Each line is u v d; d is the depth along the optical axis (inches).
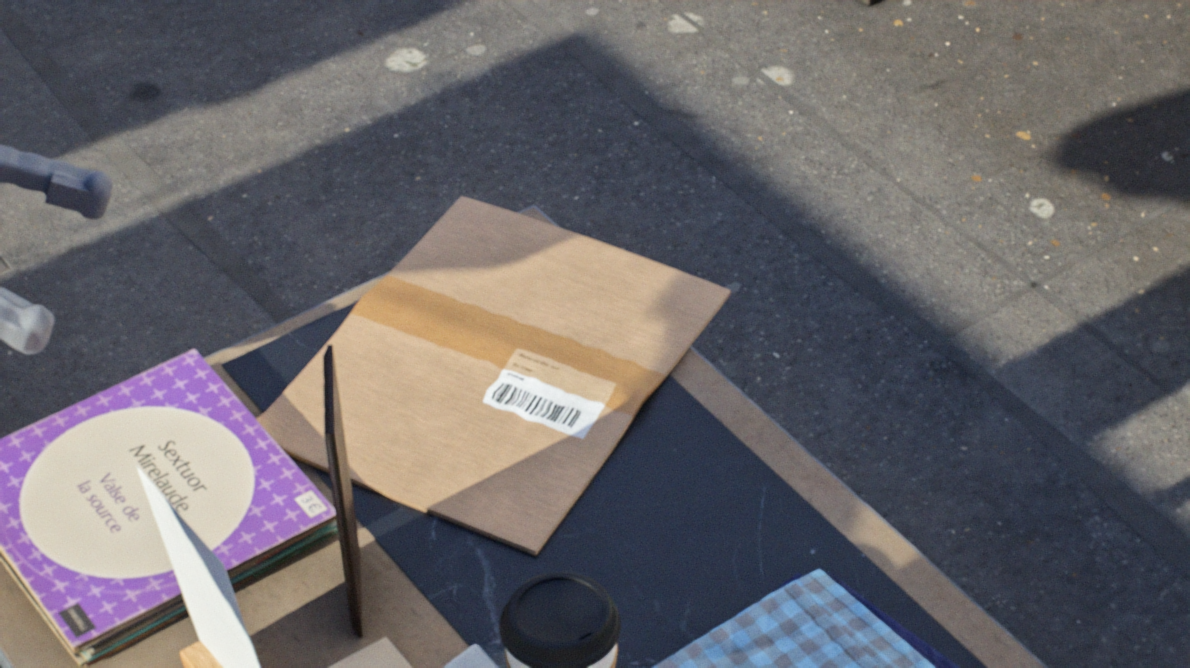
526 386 61.71
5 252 109.99
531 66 120.31
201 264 109.22
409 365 62.45
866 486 98.51
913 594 56.76
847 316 106.25
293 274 108.64
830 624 55.41
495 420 60.96
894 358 104.20
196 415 60.16
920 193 112.61
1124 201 112.11
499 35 122.32
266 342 63.49
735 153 114.94
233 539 57.01
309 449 60.22
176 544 51.91
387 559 57.73
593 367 62.12
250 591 56.98
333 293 107.65
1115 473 98.90
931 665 54.77
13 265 109.29
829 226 110.86
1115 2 124.32
